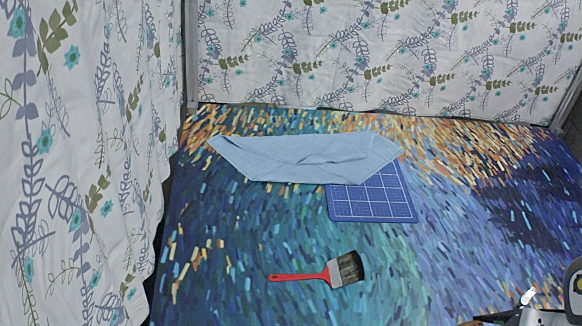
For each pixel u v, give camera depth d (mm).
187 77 1149
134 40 581
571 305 528
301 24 1109
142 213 712
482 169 1161
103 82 476
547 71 1261
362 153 1121
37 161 313
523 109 1360
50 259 351
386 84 1273
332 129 1220
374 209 991
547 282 869
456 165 1161
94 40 431
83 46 378
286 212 958
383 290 824
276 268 839
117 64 532
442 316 788
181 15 1047
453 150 1214
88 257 432
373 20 1107
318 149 1135
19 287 278
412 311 792
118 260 568
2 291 249
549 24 1129
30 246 312
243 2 1055
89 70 405
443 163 1160
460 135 1279
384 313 784
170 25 901
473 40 1167
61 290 376
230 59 1164
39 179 320
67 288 390
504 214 1029
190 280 794
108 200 498
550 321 567
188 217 913
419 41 1167
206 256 841
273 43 1152
